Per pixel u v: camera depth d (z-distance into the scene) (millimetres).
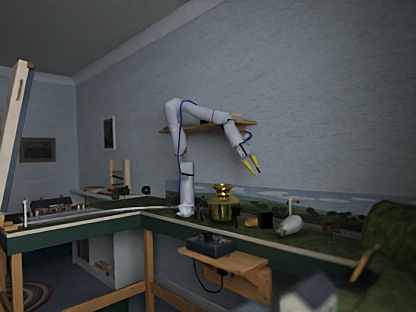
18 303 1455
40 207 1775
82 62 3335
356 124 1355
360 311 640
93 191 2927
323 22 1459
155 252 2648
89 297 2482
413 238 879
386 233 990
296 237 1217
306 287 520
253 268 1107
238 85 1877
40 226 1553
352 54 1361
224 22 1954
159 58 2529
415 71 1184
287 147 1625
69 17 2272
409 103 1201
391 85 1247
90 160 3724
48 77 3783
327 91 1452
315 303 495
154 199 2429
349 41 1369
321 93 1475
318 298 509
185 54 2266
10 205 3500
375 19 1287
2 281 1848
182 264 2356
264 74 1727
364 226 1078
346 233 1232
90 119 3692
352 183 1374
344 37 1386
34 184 3683
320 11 1469
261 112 1749
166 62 2454
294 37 1578
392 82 1244
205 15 2089
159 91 2540
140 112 2785
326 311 526
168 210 1913
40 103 3747
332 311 546
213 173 2066
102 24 2405
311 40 1507
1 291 1837
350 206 1355
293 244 1125
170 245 2473
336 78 1418
